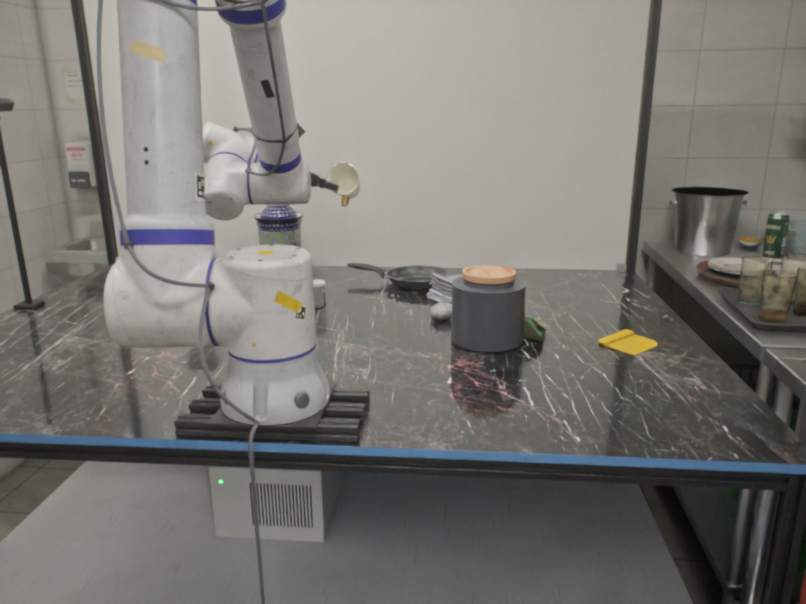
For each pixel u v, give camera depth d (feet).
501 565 5.851
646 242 8.689
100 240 9.638
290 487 6.036
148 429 3.986
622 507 6.671
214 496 6.138
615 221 7.460
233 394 3.807
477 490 6.976
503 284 5.096
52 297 6.718
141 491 7.010
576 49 6.977
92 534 6.322
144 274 3.604
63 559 5.981
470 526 6.388
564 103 7.143
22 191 8.923
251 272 3.570
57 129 9.577
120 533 6.332
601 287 6.926
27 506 8.085
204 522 6.483
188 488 7.056
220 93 7.442
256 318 3.643
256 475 6.031
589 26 6.902
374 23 7.081
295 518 6.129
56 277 9.017
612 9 6.836
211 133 5.282
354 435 3.808
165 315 3.621
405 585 5.619
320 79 7.299
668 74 8.394
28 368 4.921
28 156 9.021
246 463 3.906
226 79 7.391
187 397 4.414
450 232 7.666
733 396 4.369
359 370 4.834
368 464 3.849
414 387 4.539
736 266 7.124
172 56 3.593
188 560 5.949
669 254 8.002
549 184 7.406
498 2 6.913
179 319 3.631
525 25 6.954
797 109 8.335
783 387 4.868
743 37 8.174
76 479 7.247
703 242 7.847
